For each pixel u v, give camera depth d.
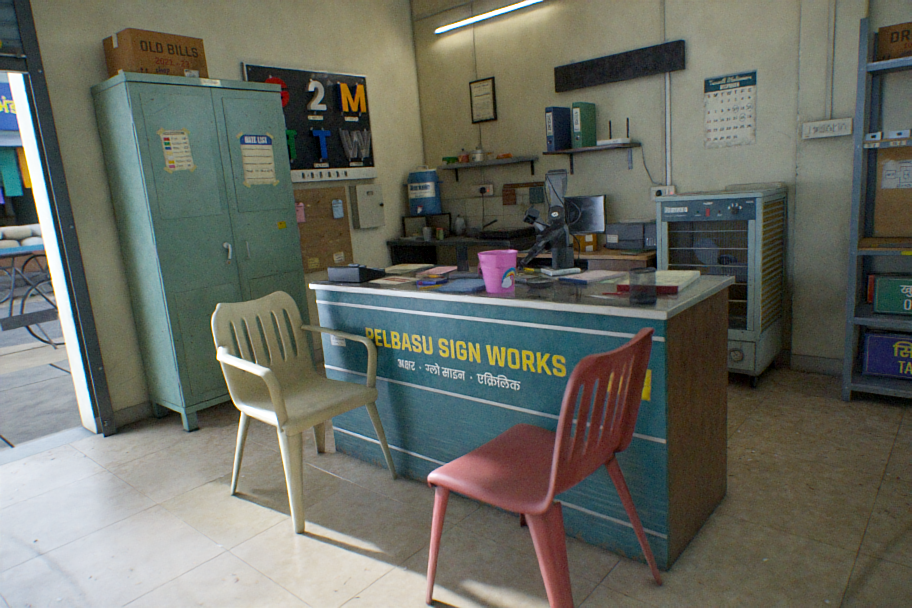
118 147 3.256
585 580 1.898
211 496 2.642
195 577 2.074
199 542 2.288
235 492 2.661
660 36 3.830
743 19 3.515
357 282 2.714
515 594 1.859
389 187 5.086
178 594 1.990
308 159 4.427
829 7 3.166
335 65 4.588
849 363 3.069
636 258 3.591
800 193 3.430
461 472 1.747
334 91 4.560
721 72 3.648
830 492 2.283
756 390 3.360
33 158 3.264
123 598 1.992
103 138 3.365
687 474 1.982
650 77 3.931
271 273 3.731
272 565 2.107
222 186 3.453
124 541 2.337
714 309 2.073
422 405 2.515
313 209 4.504
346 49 4.655
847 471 2.424
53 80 3.225
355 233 4.845
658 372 1.790
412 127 5.240
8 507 2.691
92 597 2.010
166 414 3.707
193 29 3.764
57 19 3.220
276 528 2.342
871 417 2.900
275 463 2.922
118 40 3.185
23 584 2.113
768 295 3.353
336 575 2.023
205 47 3.829
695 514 2.069
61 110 3.262
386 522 2.322
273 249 3.730
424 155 5.364
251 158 3.573
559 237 2.486
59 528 2.474
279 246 3.761
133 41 3.127
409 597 1.885
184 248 3.313
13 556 2.294
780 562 1.909
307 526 2.339
